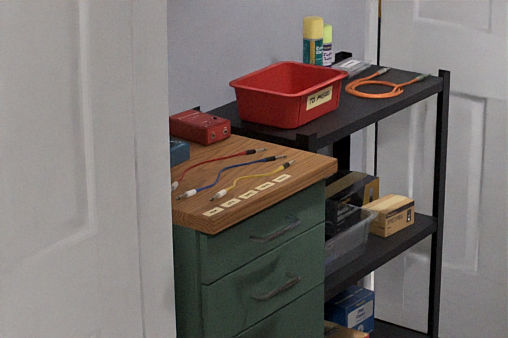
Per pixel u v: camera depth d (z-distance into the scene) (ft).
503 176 12.468
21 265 7.036
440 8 12.363
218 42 10.676
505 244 12.655
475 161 12.614
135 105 7.829
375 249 11.419
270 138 10.120
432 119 12.738
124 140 7.631
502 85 12.214
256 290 9.223
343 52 12.192
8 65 6.670
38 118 6.952
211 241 8.653
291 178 9.243
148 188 8.079
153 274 8.340
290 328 9.706
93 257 7.567
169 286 8.508
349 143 12.433
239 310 9.087
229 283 8.922
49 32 6.902
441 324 13.319
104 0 7.238
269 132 10.163
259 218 9.086
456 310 13.172
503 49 12.108
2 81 6.655
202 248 8.642
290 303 9.645
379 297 13.658
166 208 8.331
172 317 8.597
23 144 6.883
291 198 9.385
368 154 12.999
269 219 9.195
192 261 8.677
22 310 7.088
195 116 9.995
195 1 10.314
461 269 13.020
